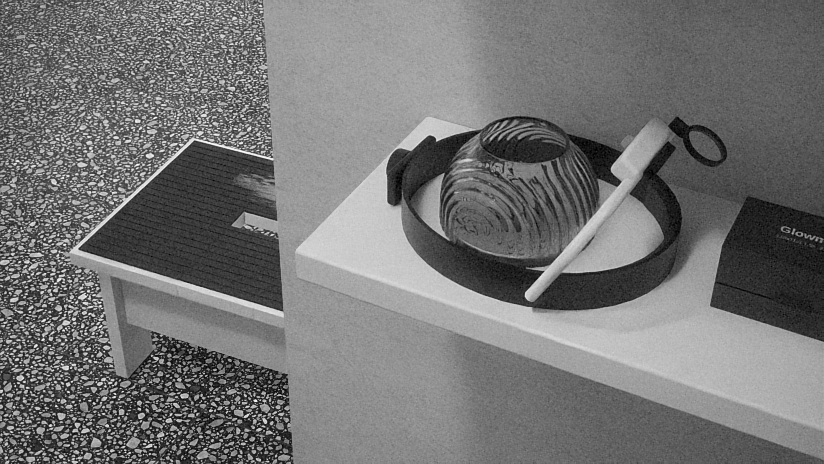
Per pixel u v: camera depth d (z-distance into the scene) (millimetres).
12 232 1838
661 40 843
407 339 1123
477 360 1095
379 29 950
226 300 1397
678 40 837
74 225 1854
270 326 1440
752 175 865
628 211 868
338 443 1255
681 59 843
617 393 1037
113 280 1491
